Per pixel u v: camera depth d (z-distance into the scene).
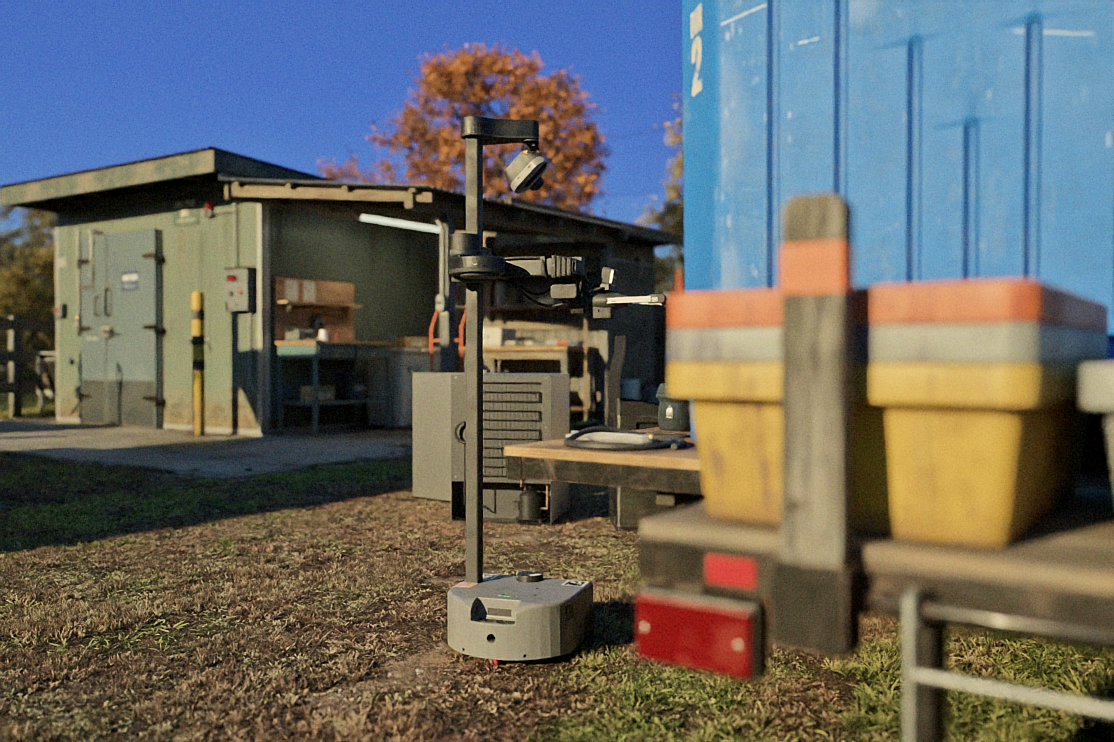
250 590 3.155
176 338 10.009
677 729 2.010
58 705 2.151
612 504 4.388
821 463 0.973
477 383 2.606
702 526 1.103
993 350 0.932
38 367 11.765
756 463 1.109
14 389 11.734
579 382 10.271
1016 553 0.959
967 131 1.606
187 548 3.854
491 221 8.431
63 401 11.223
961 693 2.193
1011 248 1.565
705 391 1.105
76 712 2.110
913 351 0.974
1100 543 1.014
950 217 1.616
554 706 2.139
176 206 9.966
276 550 3.845
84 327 10.789
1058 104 1.524
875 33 1.679
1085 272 1.508
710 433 1.139
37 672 2.372
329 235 9.952
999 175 1.573
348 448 8.023
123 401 10.398
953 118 1.611
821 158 1.737
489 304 10.879
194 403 9.203
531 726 2.034
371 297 10.444
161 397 10.137
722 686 2.265
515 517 4.480
